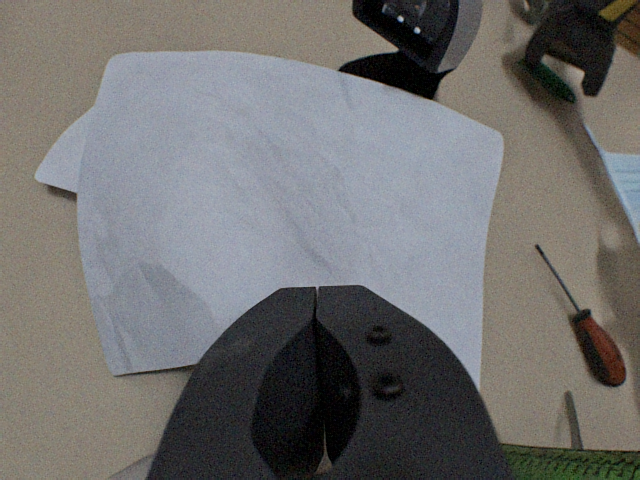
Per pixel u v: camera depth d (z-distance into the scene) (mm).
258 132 215
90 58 291
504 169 322
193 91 210
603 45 282
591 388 249
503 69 397
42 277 210
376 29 246
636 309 291
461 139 269
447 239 265
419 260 252
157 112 201
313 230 194
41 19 305
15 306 198
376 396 67
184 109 197
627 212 341
